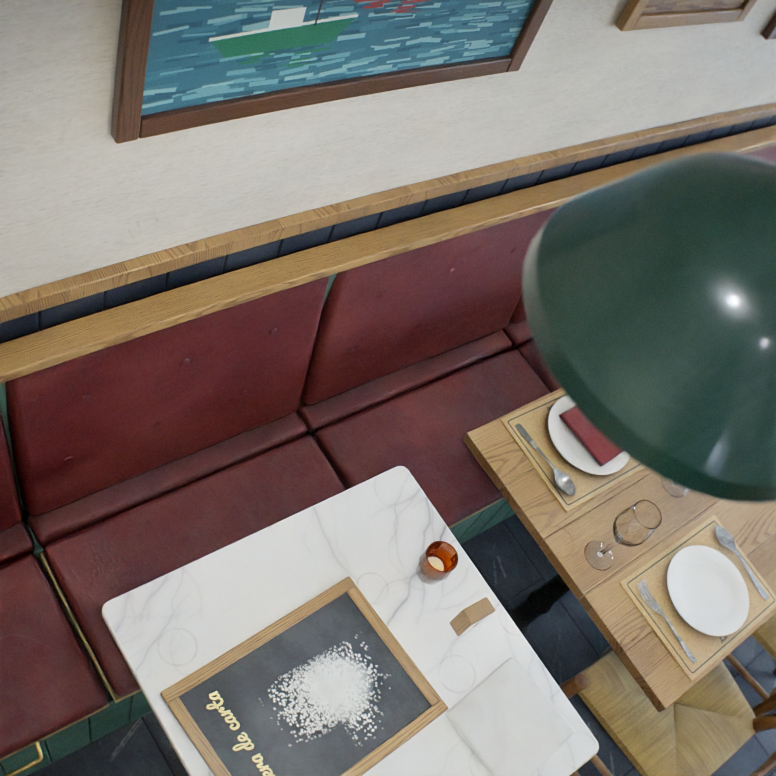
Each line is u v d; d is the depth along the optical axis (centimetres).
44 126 108.2
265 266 160.4
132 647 139.7
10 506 163.5
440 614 161.4
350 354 201.8
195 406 178.9
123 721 189.0
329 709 143.8
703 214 56.1
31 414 148.5
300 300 174.5
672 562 182.3
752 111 241.9
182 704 136.0
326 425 212.6
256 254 160.7
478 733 150.0
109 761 194.0
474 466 217.5
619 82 188.1
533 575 260.5
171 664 140.3
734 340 54.6
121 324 143.4
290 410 204.3
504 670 158.4
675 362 56.1
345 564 160.9
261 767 134.9
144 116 115.5
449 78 147.8
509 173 188.8
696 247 55.3
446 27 137.6
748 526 198.1
